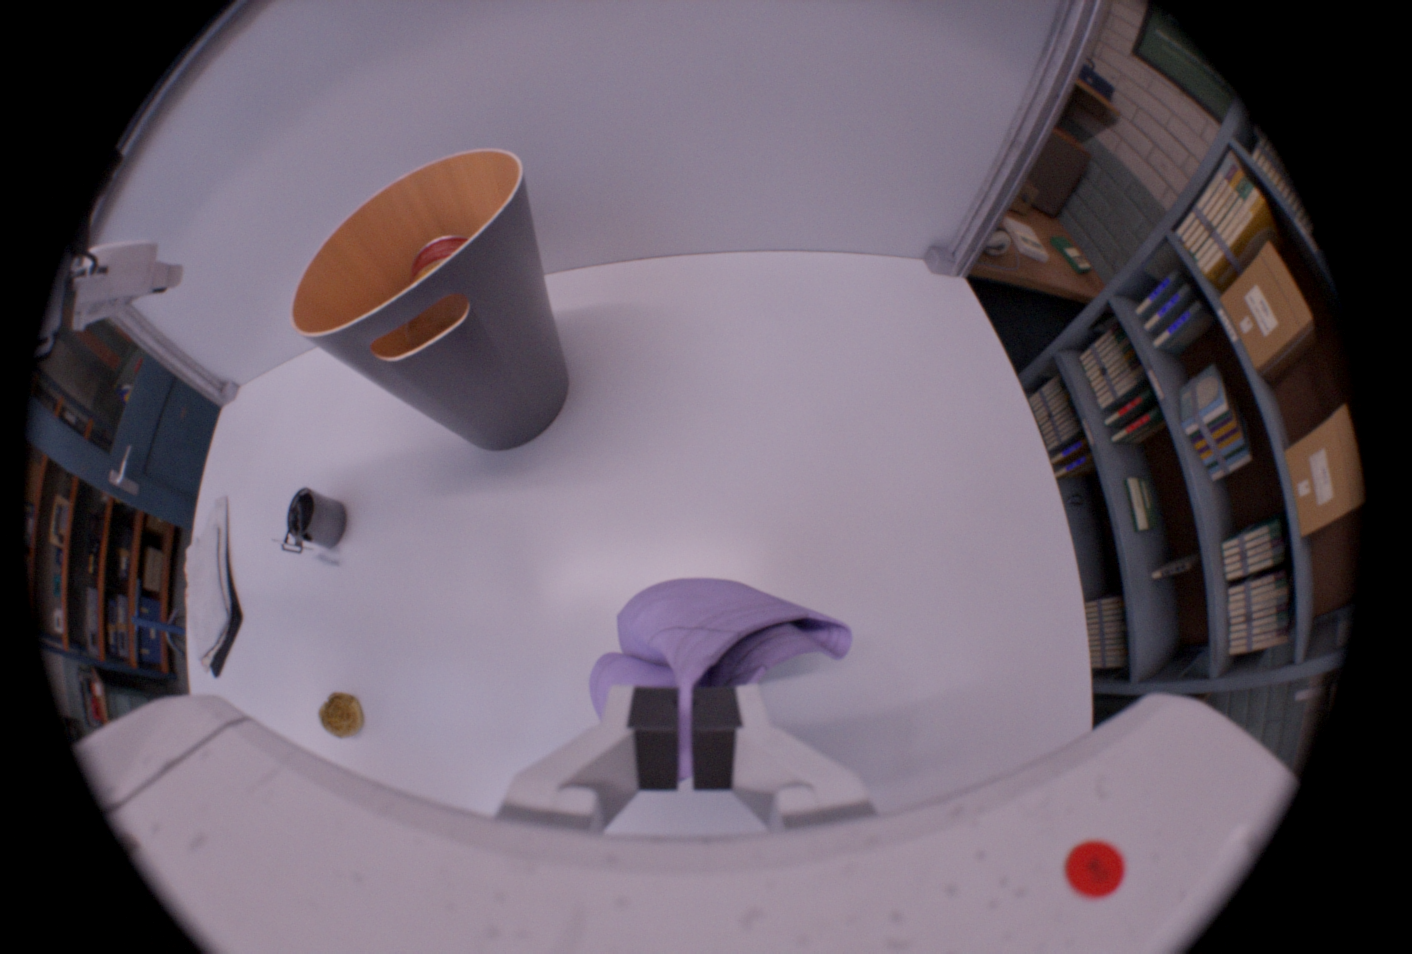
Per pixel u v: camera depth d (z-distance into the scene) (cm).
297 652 37.4
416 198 28.5
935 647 38.5
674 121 35.4
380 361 23.6
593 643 39.5
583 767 5.4
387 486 45.2
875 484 44.6
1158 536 60.1
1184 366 48.4
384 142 27.3
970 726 35.2
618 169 41.1
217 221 20.9
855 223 51.5
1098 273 72.1
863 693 37.4
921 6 17.0
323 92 16.4
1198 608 45.5
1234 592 28.3
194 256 22.1
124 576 69.6
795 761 5.6
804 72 28.9
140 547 99.0
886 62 25.9
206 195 15.7
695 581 27.8
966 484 44.5
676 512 43.8
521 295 29.1
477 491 44.8
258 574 40.7
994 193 38.9
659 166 41.5
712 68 28.8
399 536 43.0
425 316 30.7
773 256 56.6
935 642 38.7
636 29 23.3
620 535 43.1
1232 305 20.6
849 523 43.2
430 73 21.6
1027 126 26.6
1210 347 37.7
